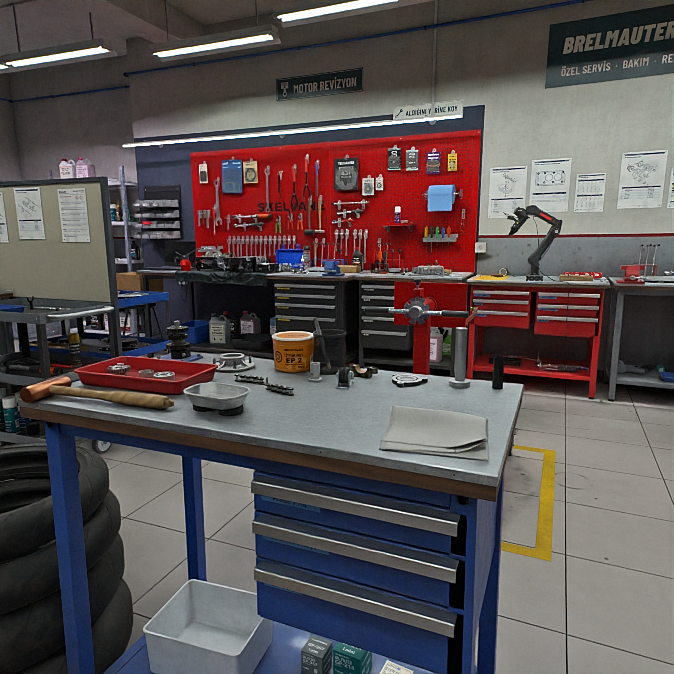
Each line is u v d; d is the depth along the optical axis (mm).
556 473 2785
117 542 1613
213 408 987
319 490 878
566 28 4173
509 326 4178
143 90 5800
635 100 4079
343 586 894
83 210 3011
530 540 2179
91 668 1255
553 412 3733
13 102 7042
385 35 4676
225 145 5522
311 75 5032
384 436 870
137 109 5873
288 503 921
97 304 3031
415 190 4798
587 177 4282
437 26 4498
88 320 7237
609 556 2077
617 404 3906
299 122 5161
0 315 2691
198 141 5640
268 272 4864
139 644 1424
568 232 4403
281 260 5415
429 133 4702
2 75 6957
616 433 3341
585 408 3817
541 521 2321
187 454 1000
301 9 3838
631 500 2509
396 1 3716
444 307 2373
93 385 1191
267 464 931
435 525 791
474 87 4498
